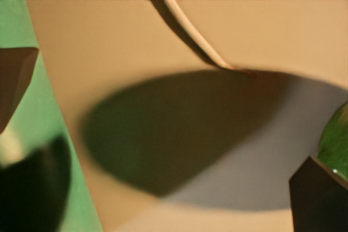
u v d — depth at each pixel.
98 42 0.177
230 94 0.176
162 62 0.176
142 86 0.177
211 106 0.176
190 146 0.178
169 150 0.178
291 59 0.174
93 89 0.178
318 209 0.100
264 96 0.175
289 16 0.173
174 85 0.177
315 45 0.173
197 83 0.176
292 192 0.113
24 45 0.136
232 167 0.177
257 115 0.176
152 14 0.176
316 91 0.174
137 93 0.178
